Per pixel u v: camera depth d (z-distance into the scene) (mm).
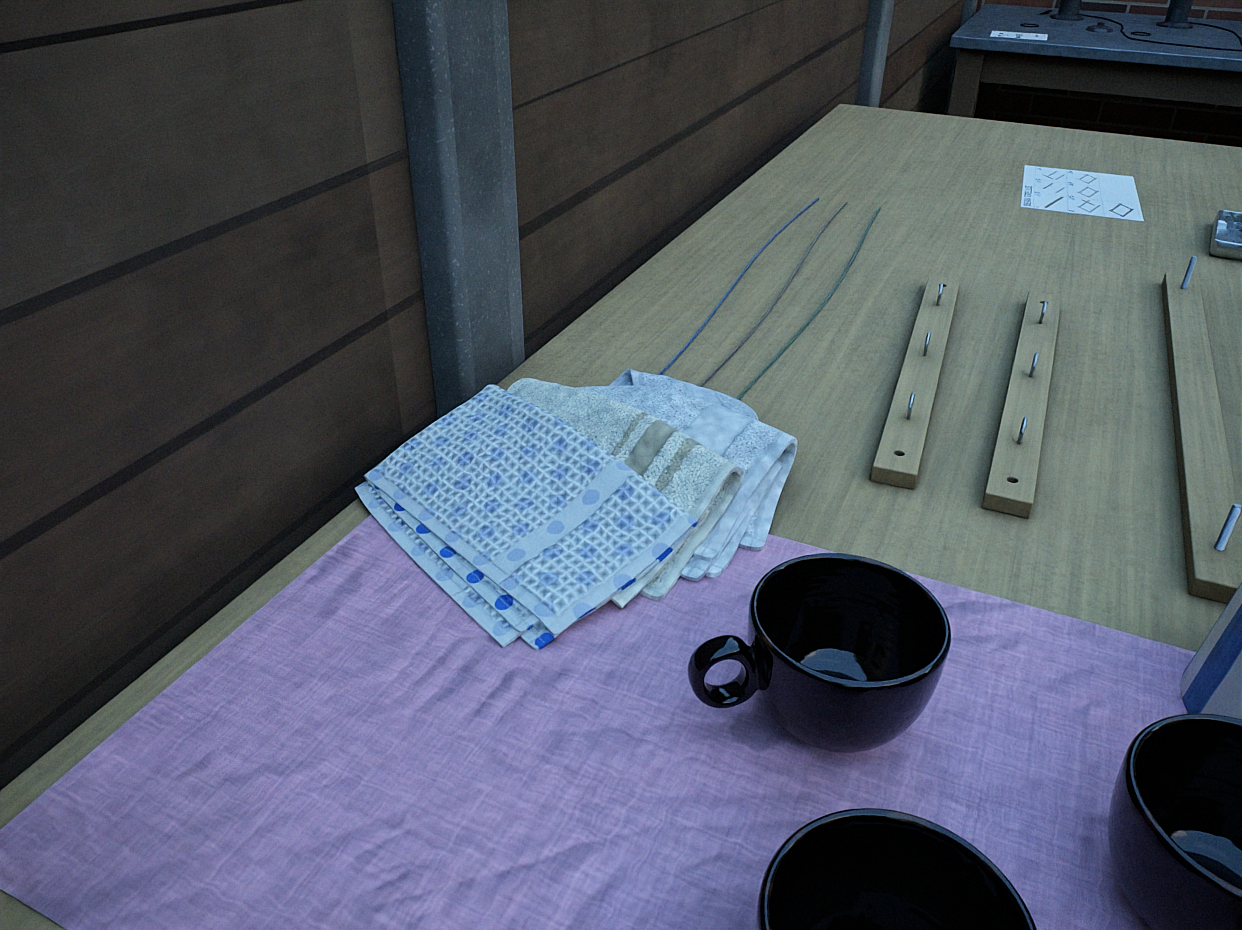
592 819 457
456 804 464
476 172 723
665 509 606
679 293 998
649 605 587
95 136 469
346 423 703
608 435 653
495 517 626
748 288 1012
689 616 579
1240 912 354
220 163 542
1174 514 675
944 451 742
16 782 473
